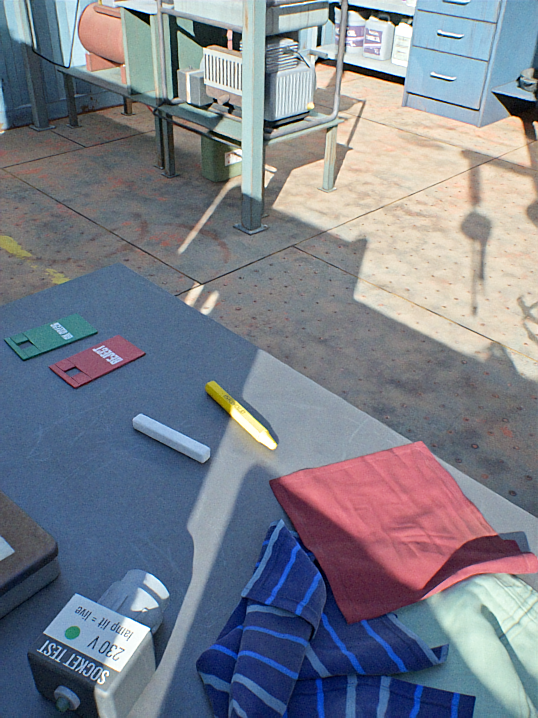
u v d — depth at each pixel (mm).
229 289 2520
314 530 571
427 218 3060
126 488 608
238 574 538
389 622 497
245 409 698
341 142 3846
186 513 587
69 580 530
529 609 516
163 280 2560
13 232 2846
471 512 593
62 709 427
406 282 2593
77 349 775
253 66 2531
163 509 589
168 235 2861
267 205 3131
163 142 3400
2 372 737
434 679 456
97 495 600
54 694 434
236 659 467
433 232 2946
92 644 438
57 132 3850
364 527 578
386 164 3586
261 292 2508
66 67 3711
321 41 5248
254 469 630
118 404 700
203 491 607
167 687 465
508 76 4067
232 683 434
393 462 641
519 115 4321
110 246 2769
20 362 753
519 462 1831
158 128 3352
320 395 720
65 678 425
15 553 506
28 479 614
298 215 3053
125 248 2758
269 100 2854
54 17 3810
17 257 2676
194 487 611
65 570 538
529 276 2654
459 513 592
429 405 2012
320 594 506
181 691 463
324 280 2590
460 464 1818
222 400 693
